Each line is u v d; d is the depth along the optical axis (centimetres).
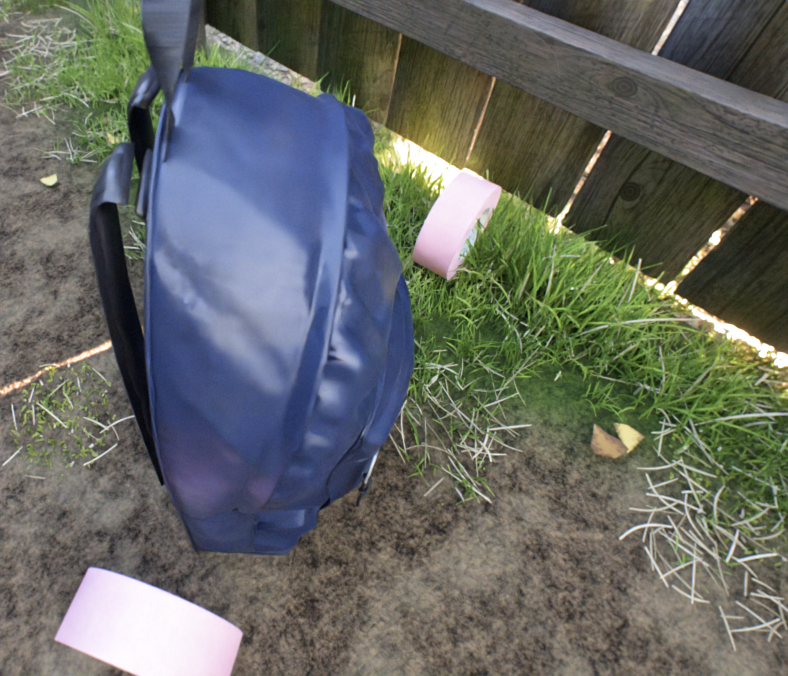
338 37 85.4
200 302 29.2
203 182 29.7
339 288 30.7
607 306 65.8
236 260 29.2
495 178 77.3
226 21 104.1
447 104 76.8
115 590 39.0
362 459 42.1
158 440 33.2
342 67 88.1
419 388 62.5
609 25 56.8
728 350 62.8
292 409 31.0
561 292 64.1
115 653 36.3
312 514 48.8
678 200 60.6
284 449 31.9
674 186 60.2
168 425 31.9
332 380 31.3
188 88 32.7
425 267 70.7
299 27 90.5
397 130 86.4
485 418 59.3
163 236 29.2
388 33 77.9
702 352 64.2
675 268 64.8
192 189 29.6
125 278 37.2
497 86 69.7
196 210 29.4
